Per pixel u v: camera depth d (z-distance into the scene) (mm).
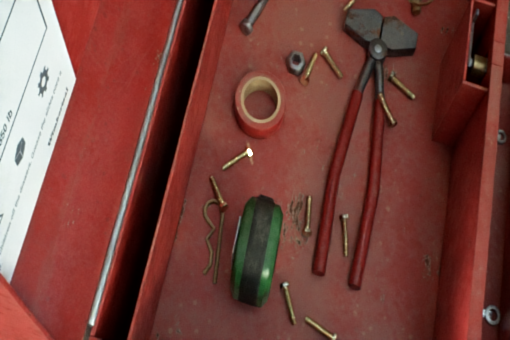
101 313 548
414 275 678
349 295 668
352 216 695
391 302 668
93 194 573
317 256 667
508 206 1112
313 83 743
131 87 608
